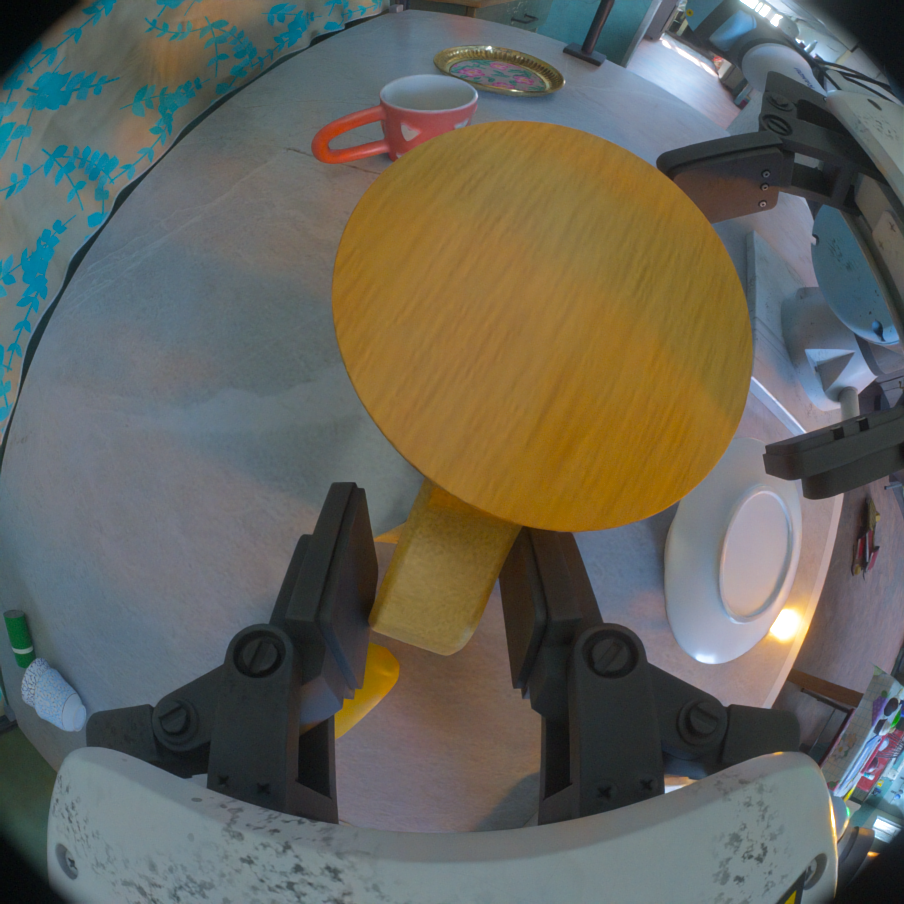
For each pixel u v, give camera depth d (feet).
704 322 0.166
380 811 0.639
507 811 0.662
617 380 0.166
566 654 0.183
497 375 0.165
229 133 0.781
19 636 0.487
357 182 0.785
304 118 0.803
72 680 0.573
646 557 0.751
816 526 0.814
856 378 0.593
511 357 0.165
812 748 2.690
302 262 0.752
